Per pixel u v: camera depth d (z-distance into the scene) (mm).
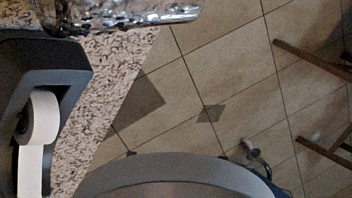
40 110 375
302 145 2451
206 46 1734
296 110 2240
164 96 1785
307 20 1903
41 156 412
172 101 1820
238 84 1939
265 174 2451
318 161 2629
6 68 356
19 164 403
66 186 520
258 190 174
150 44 458
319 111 2336
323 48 2057
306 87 2168
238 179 174
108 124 495
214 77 1849
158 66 1683
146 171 171
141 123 1813
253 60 1895
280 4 1781
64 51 370
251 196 139
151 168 173
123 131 1793
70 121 469
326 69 1732
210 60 1785
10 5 372
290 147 2409
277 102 2134
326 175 2773
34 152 408
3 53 356
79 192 175
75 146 492
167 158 181
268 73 1985
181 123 1921
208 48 1744
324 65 1737
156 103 1787
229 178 172
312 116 2334
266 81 2010
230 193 135
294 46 1847
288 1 1791
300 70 2074
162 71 1706
